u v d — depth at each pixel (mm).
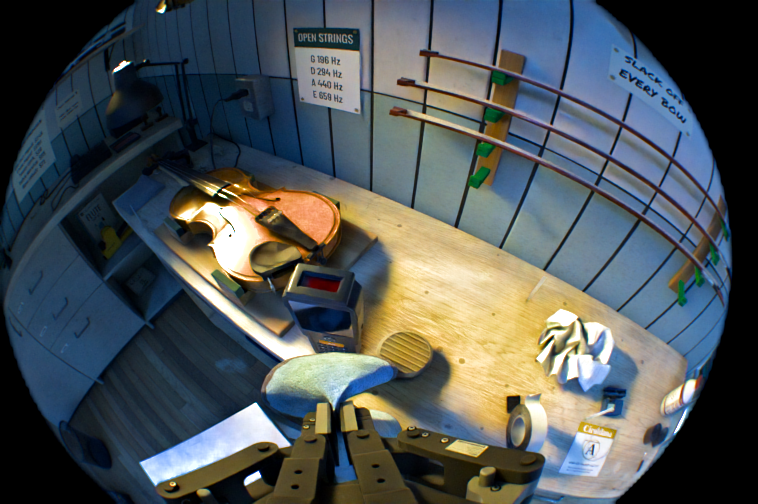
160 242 603
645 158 289
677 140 220
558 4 198
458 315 500
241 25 500
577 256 493
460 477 85
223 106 771
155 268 1481
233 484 79
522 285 534
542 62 299
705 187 211
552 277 544
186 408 1128
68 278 810
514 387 417
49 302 731
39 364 663
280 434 472
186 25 558
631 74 211
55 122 630
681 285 321
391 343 443
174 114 970
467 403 407
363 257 575
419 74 429
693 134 177
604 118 299
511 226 549
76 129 784
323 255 491
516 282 538
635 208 354
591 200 406
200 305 1229
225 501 70
